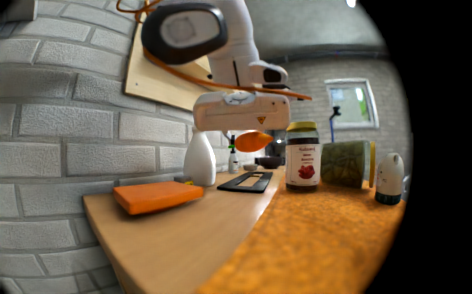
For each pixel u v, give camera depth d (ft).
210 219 0.565
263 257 0.255
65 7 0.467
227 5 0.366
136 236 0.415
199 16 0.366
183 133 1.593
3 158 0.351
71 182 0.761
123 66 1.054
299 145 0.689
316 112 4.812
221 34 0.421
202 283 0.214
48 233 0.546
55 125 0.674
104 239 0.366
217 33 0.420
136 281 0.213
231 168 1.952
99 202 0.710
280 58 5.206
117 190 0.666
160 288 0.198
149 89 1.191
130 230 0.452
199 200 0.842
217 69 0.629
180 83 1.489
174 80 1.421
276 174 1.599
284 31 3.610
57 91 0.659
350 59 2.508
